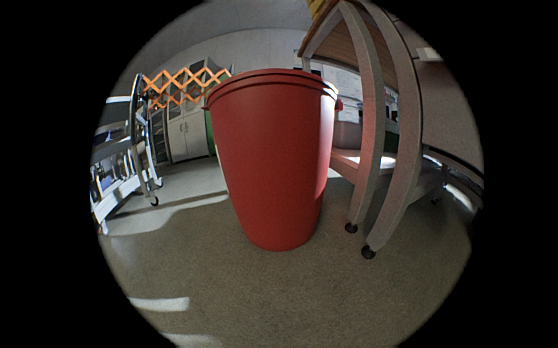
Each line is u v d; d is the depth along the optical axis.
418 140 0.087
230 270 0.199
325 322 0.093
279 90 0.112
